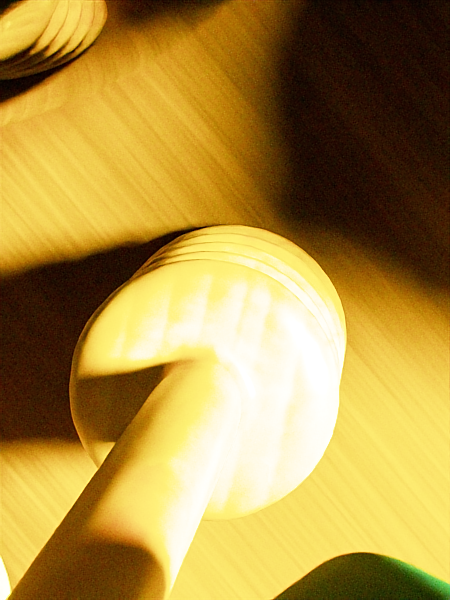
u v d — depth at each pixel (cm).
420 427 14.8
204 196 14.6
